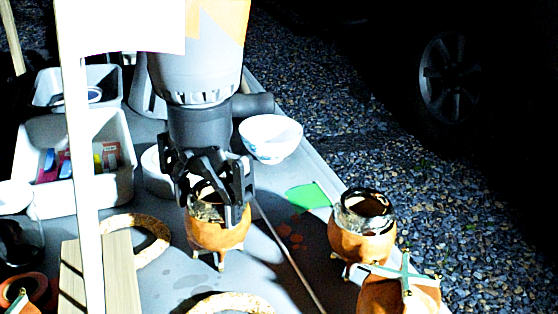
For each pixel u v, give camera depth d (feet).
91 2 0.718
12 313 1.472
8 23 3.641
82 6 0.702
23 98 3.654
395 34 14.256
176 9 0.891
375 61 12.068
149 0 0.832
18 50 3.760
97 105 3.108
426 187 7.115
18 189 2.015
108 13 0.761
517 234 6.237
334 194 2.673
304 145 3.152
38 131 2.907
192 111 1.675
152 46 0.869
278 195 2.647
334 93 10.098
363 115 9.221
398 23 15.366
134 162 2.468
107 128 3.061
